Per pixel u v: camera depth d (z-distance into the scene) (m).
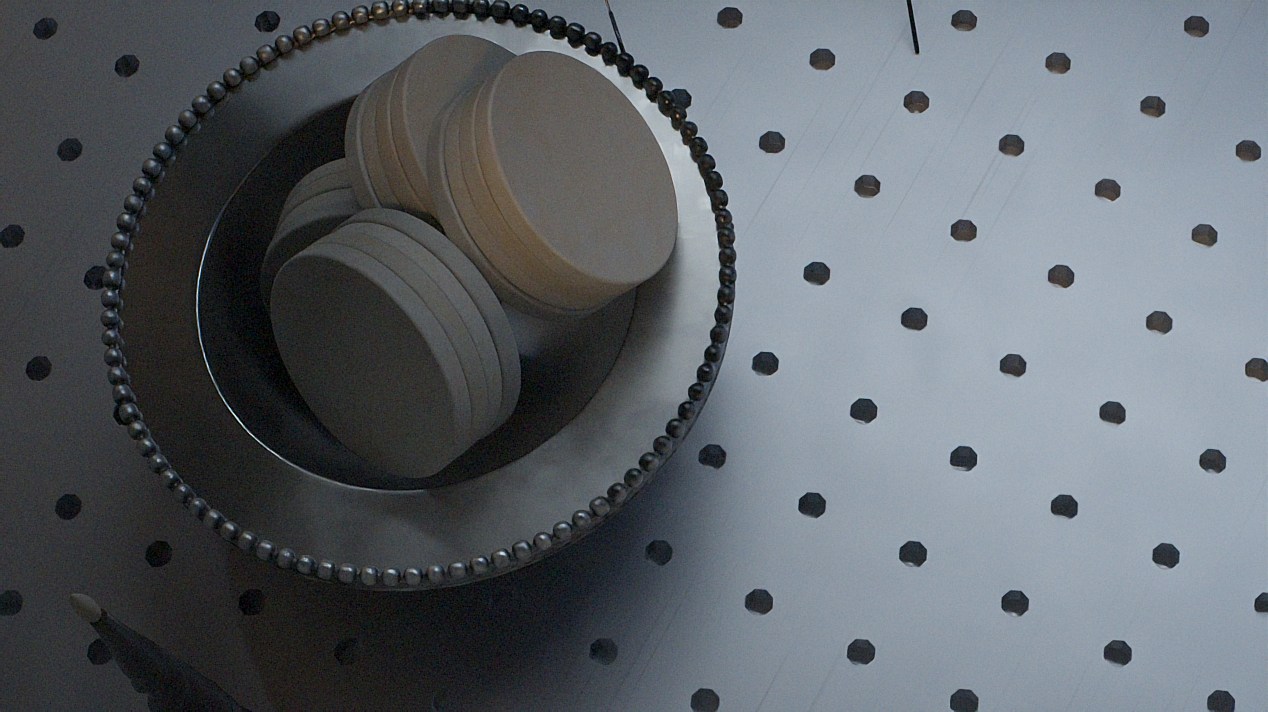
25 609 1.013
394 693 1.016
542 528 0.945
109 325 0.949
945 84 1.112
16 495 1.026
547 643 1.027
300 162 1.004
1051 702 1.038
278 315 0.928
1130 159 1.109
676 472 1.052
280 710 1.010
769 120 1.101
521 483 0.949
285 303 0.921
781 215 1.088
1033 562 1.054
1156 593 1.055
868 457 1.061
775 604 1.040
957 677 1.038
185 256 0.964
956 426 1.068
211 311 0.976
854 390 1.069
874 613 1.042
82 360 1.045
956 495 1.059
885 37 1.117
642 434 0.958
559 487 0.950
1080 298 1.089
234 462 0.942
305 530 0.937
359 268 0.882
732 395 1.064
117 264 0.956
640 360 0.967
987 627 1.045
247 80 0.987
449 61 0.935
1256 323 1.092
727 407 1.062
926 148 1.103
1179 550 1.061
